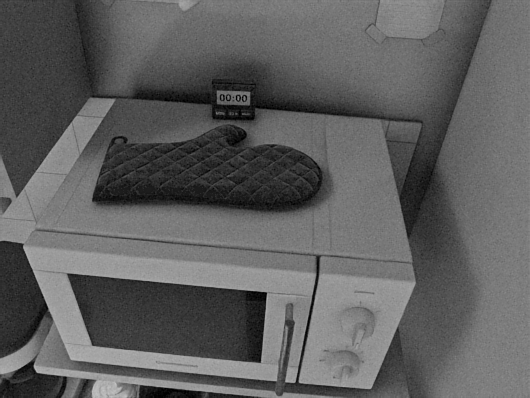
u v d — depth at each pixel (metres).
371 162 0.700
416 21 0.738
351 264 0.547
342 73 0.807
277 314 0.589
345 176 0.671
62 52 0.732
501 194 0.629
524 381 0.529
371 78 0.809
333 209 0.616
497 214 0.636
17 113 0.622
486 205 0.673
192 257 0.542
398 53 0.776
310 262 0.546
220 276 0.549
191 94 0.854
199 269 0.543
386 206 0.626
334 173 0.675
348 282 0.540
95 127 0.907
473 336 0.675
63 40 0.731
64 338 0.666
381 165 0.696
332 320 0.589
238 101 0.744
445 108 0.835
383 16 0.737
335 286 0.546
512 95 0.619
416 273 0.971
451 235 0.798
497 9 0.682
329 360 0.644
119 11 0.762
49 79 0.700
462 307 0.724
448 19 0.733
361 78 0.810
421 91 0.818
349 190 0.647
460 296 0.736
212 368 0.688
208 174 0.613
